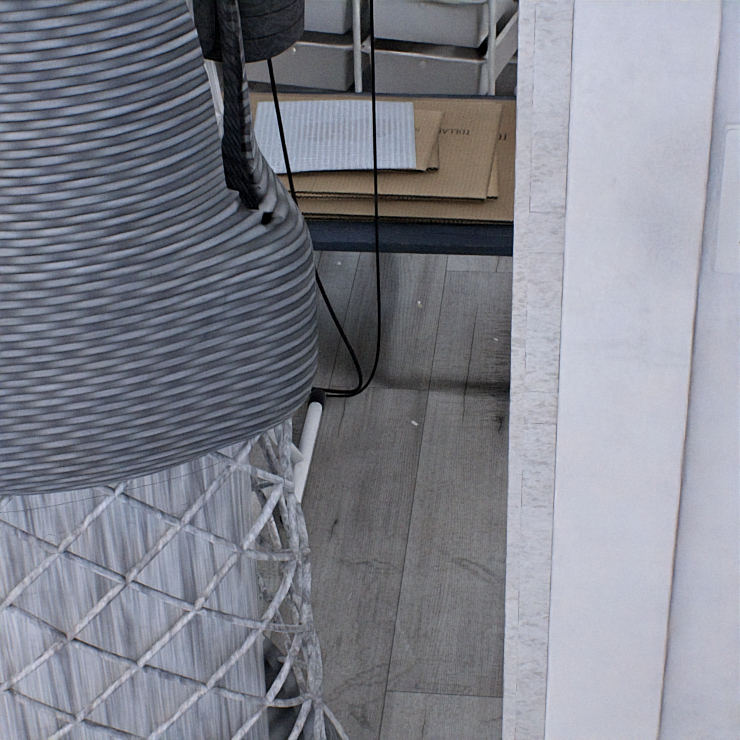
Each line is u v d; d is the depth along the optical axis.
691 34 1.126
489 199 3.031
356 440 2.967
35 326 1.402
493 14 3.692
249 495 1.691
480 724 2.377
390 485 2.854
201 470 1.625
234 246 1.454
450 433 2.978
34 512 1.584
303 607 1.774
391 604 2.597
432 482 2.858
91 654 1.686
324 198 3.049
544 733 1.489
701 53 1.133
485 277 3.439
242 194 1.540
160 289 1.424
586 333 1.254
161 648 1.649
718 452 1.317
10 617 1.643
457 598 2.605
